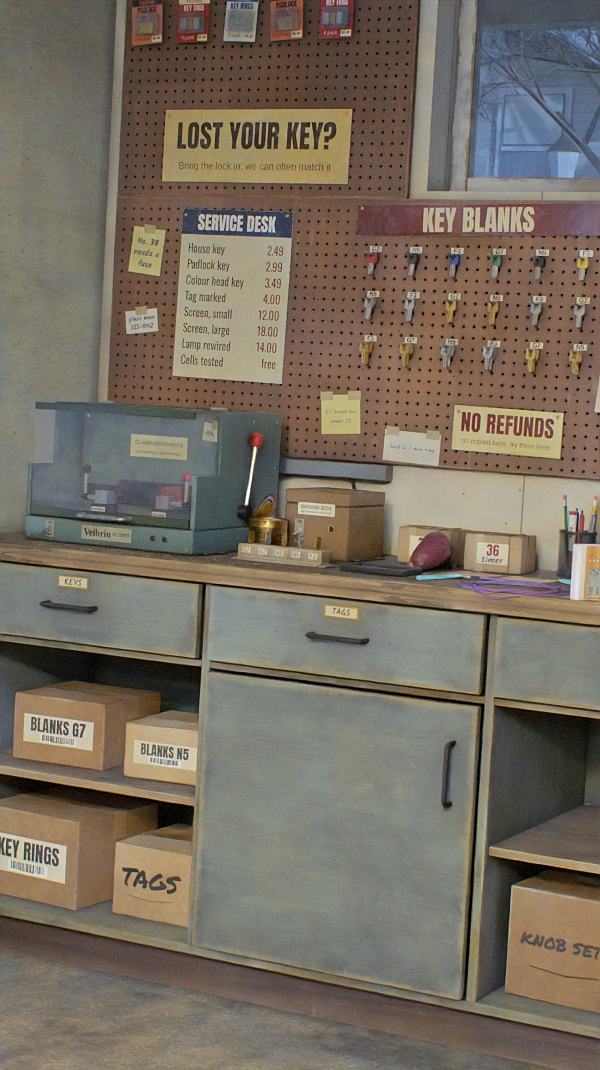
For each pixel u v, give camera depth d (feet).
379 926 13.519
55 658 16.258
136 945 14.657
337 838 13.639
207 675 14.057
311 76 15.677
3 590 14.827
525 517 15.075
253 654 13.882
